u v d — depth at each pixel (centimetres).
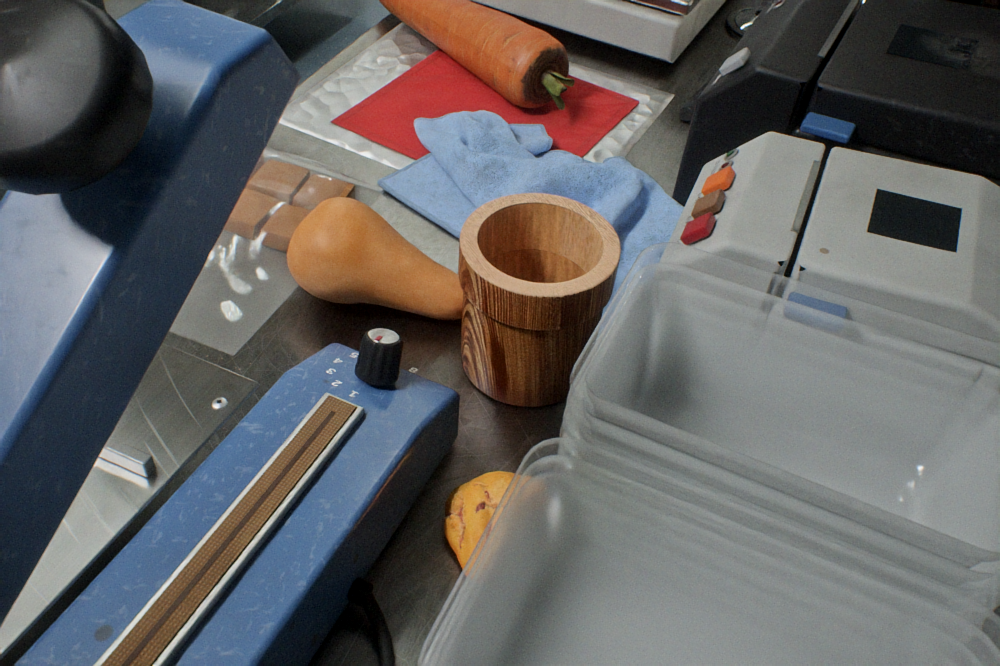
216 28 26.3
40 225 24.5
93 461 25.8
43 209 24.6
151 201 24.3
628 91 80.5
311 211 57.5
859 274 45.6
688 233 48.7
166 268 25.6
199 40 25.8
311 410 44.6
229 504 41.2
